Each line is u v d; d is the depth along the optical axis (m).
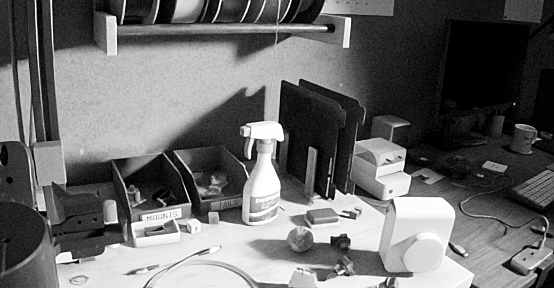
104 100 0.960
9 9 0.549
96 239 0.294
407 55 1.369
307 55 1.182
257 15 0.853
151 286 0.639
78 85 0.924
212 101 1.087
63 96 0.915
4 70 0.841
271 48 1.124
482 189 1.121
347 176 0.935
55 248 0.278
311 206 0.922
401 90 1.398
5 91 0.853
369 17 1.251
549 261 0.745
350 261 0.670
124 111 0.989
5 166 0.219
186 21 0.832
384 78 1.345
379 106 1.368
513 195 1.048
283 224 0.846
